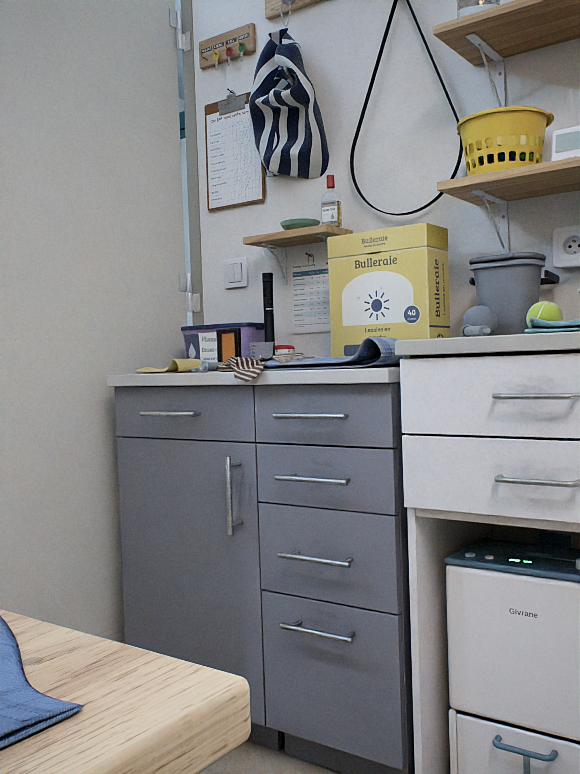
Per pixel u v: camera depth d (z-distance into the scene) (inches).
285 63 71.49
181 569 69.52
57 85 72.78
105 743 10.14
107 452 77.19
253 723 68.11
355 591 58.65
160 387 70.06
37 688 11.97
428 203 68.56
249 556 64.72
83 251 75.03
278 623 63.20
